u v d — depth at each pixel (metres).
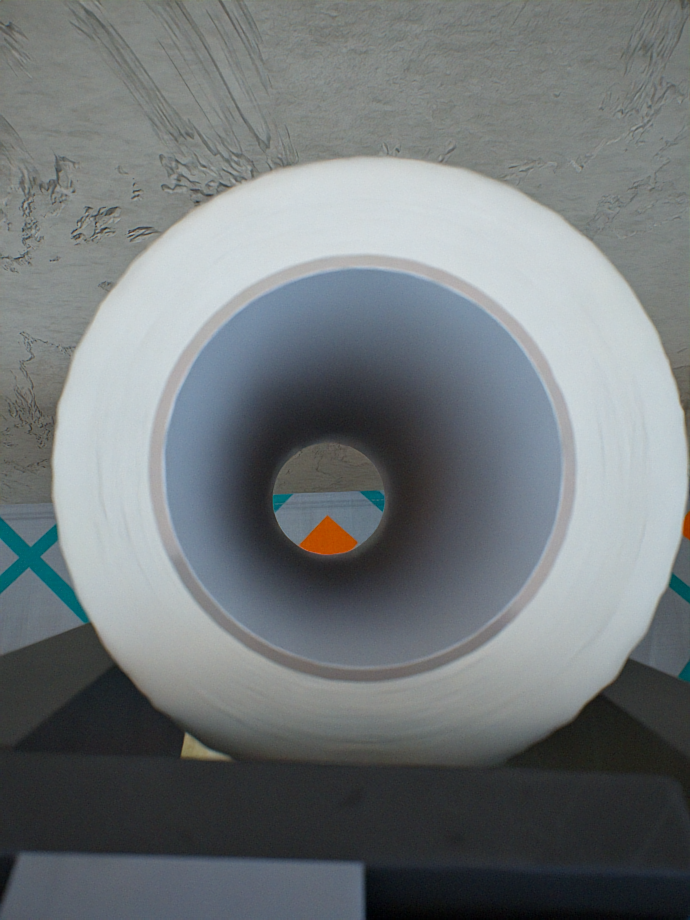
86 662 0.089
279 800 0.053
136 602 0.075
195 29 0.250
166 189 0.324
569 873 0.051
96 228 0.348
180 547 0.076
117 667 0.090
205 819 0.052
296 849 0.051
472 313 0.083
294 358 0.117
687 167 0.328
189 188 0.325
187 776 0.054
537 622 0.077
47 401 0.531
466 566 0.106
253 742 0.075
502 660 0.077
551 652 0.077
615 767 0.081
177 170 0.314
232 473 0.140
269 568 0.140
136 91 0.273
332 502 0.418
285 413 0.167
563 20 0.254
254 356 0.101
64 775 0.054
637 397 0.080
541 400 0.082
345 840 0.052
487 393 0.100
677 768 0.067
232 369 0.096
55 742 0.070
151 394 0.077
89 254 0.367
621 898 0.054
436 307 0.087
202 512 0.099
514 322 0.080
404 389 0.138
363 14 0.248
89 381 0.077
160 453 0.077
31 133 0.290
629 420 0.079
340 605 0.126
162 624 0.075
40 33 0.248
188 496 0.090
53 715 0.069
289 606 0.109
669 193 0.345
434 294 0.083
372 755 0.075
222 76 0.269
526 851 0.052
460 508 0.131
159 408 0.077
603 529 0.078
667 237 0.378
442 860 0.051
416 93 0.281
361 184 0.080
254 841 0.051
